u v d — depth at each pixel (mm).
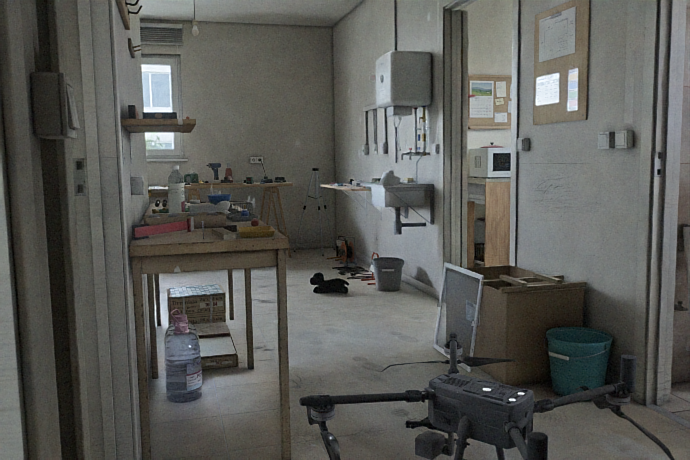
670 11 2442
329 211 7398
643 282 2572
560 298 2875
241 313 4308
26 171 612
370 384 2907
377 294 4846
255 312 4330
